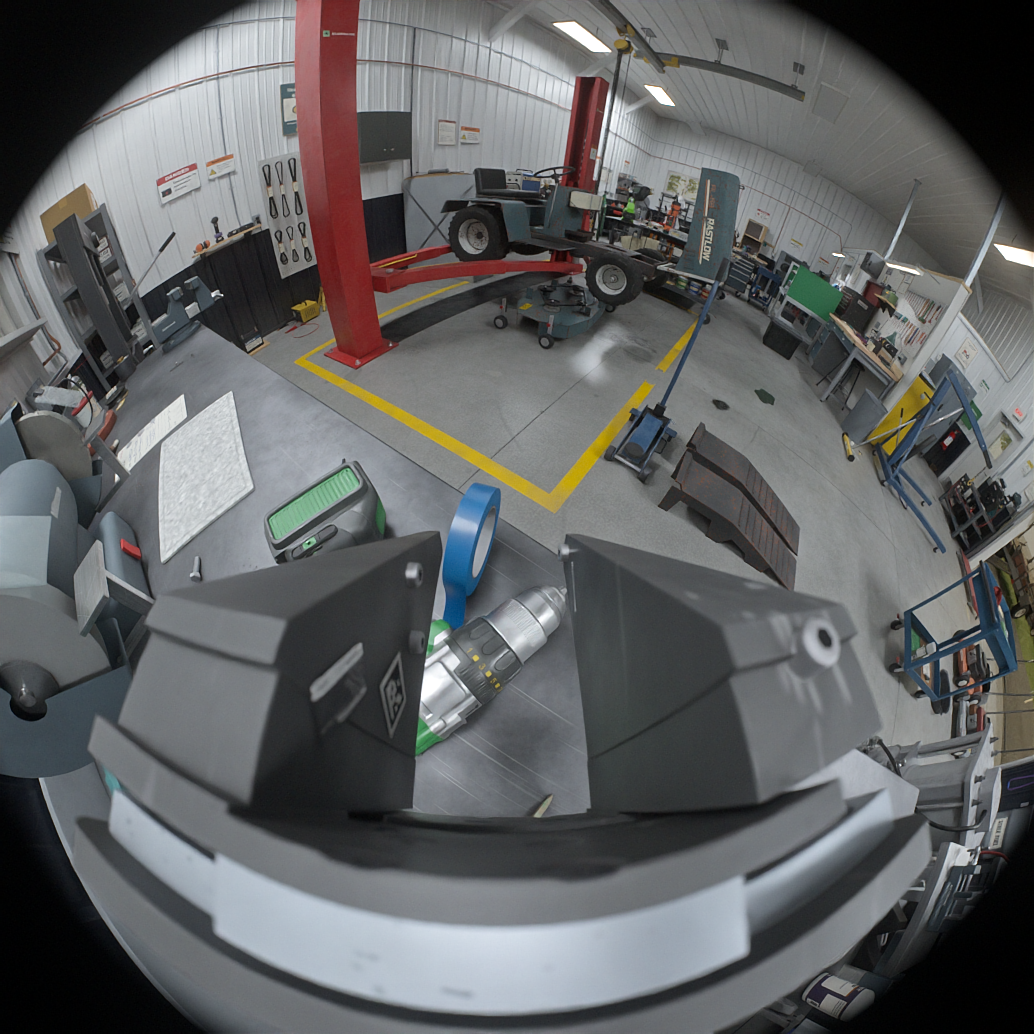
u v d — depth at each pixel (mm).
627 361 2206
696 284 2812
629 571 57
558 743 227
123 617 183
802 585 1334
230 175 868
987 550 1271
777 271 5192
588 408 1837
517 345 2173
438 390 1827
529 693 247
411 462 360
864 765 184
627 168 4618
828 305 2696
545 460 1588
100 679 96
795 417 2223
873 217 2164
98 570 104
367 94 979
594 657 76
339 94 456
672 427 1836
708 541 1424
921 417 1319
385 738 51
